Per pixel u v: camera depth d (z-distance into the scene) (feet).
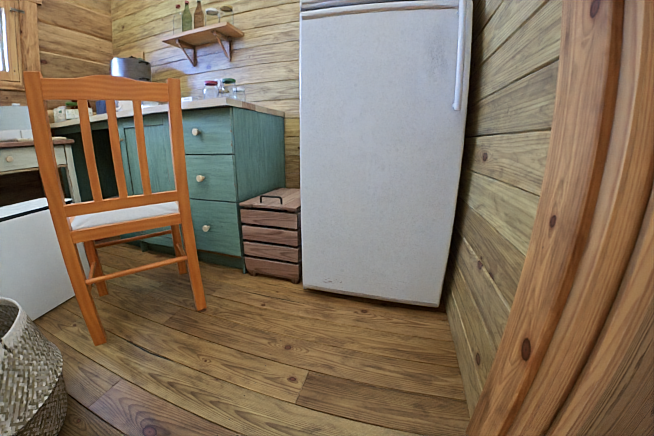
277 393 2.183
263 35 4.963
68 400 1.816
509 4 1.703
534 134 1.424
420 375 2.377
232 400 2.080
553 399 1.049
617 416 1.389
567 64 0.995
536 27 1.339
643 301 0.828
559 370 1.006
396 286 3.327
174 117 2.607
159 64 5.823
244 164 4.064
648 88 0.661
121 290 3.634
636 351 1.257
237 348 2.706
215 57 5.373
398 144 2.865
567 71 0.999
